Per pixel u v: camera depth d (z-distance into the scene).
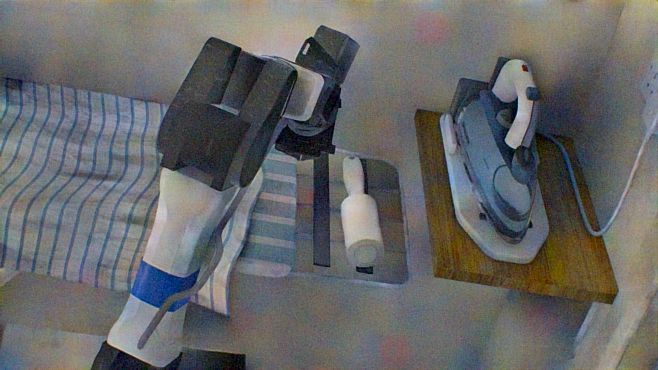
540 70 1.821
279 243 1.578
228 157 1.072
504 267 1.578
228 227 1.580
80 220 1.524
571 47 1.795
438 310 2.132
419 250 2.045
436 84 1.837
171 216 1.099
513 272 1.573
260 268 1.536
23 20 1.760
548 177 1.783
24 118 1.678
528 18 1.764
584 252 1.646
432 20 1.767
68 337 1.349
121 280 1.525
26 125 1.666
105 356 1.139
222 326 2.154
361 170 1.712
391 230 2.017
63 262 1.504
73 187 1.577
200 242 1.117
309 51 1.375
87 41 1.785
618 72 1.735
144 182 1.620
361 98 1.853
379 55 1.805
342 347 2.189
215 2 1.747
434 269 1.563
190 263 1.114
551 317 1.853
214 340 2.177
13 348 1.314
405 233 1.679
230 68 1.119
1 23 1.763
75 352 1.332
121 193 1.589
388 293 2.106
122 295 2.107
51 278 2.082
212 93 1.098
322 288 2.098
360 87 1.840
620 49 1.740
